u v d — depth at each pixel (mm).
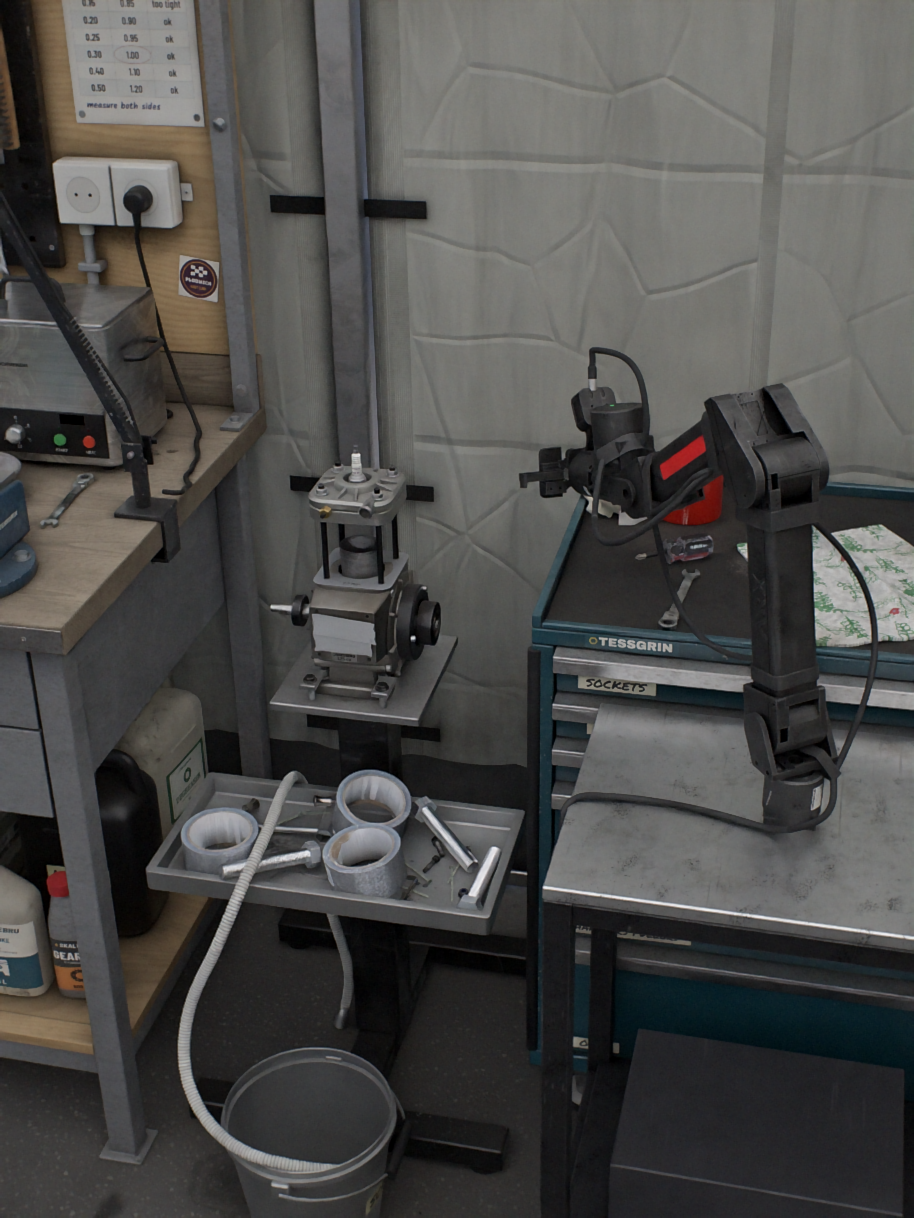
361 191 2290
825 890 1609
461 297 2351
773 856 1659
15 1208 2231
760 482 1572
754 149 2172
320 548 2595
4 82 2228
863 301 2247
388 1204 2225
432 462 2486
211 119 2209
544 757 2021
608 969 2074
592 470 1927
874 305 2246
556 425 2413
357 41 2207
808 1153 1875
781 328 2271
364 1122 2219
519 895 2809
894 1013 2084
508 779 2735
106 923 2124
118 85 2248
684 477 1727
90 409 2185
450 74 2206
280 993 2602
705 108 2158
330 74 2204
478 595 2572
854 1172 1849
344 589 2076
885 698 1849
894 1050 2111
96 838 2068
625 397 2397
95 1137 2342
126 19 2202
